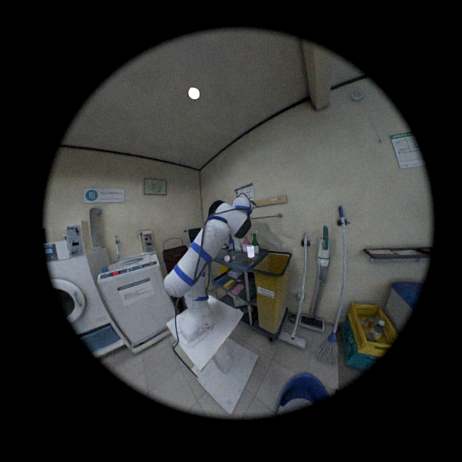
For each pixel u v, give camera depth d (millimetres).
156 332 573
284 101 580
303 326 655
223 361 368
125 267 567
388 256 269
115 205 784
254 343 603
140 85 257
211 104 602
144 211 1087
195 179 1783
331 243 631
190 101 527
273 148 857
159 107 485
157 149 987
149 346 456
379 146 286
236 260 884
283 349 496
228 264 776
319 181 647
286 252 839
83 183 464
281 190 881
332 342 331
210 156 1469
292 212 838
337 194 569
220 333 320
